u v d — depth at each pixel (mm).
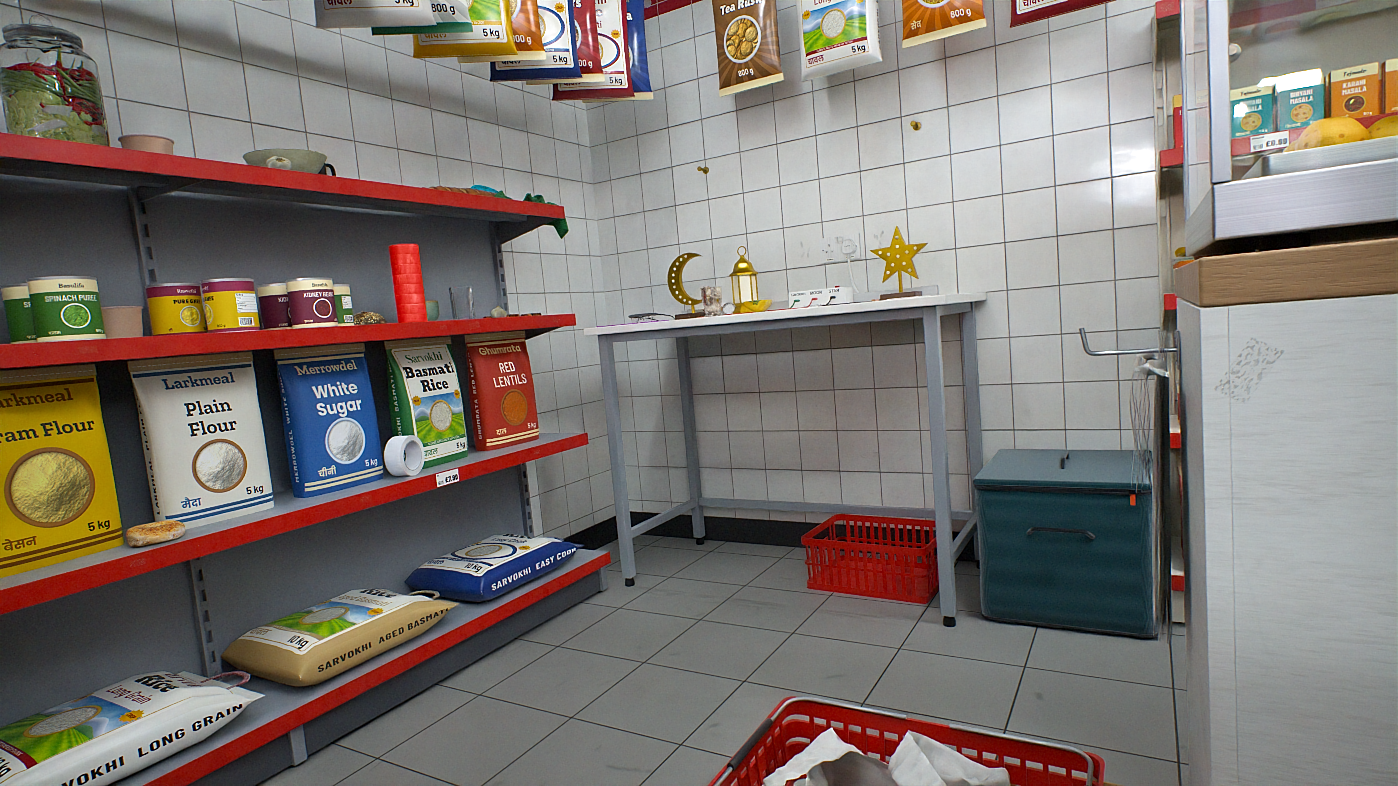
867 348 2659
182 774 1428
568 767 1559
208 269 1829
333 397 1881
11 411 1357
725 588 2518
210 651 1792
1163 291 2167
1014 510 2003
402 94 2356
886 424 2660
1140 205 2193
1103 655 1829
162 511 1570
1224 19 561
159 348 1449
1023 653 1876
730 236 2874
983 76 2359
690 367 3039
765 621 2215
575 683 1931
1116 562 1897
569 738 1671
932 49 2425
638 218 3073
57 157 1321
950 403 2539
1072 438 2363
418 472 2027
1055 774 977
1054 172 2294
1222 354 576
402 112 2354
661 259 3043
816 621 2183
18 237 1522
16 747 1332
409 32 1854
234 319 1622
